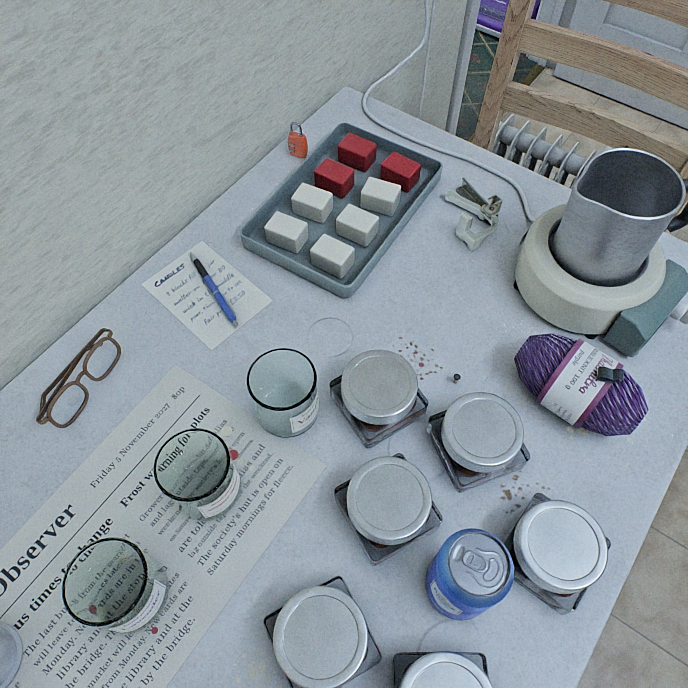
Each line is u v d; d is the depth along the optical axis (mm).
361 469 606
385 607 595
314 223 848
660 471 665
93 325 765
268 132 935
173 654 573
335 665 517
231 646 577
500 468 624
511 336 756
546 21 2119
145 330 761
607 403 632
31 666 568
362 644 525
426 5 1014
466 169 908
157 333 759
